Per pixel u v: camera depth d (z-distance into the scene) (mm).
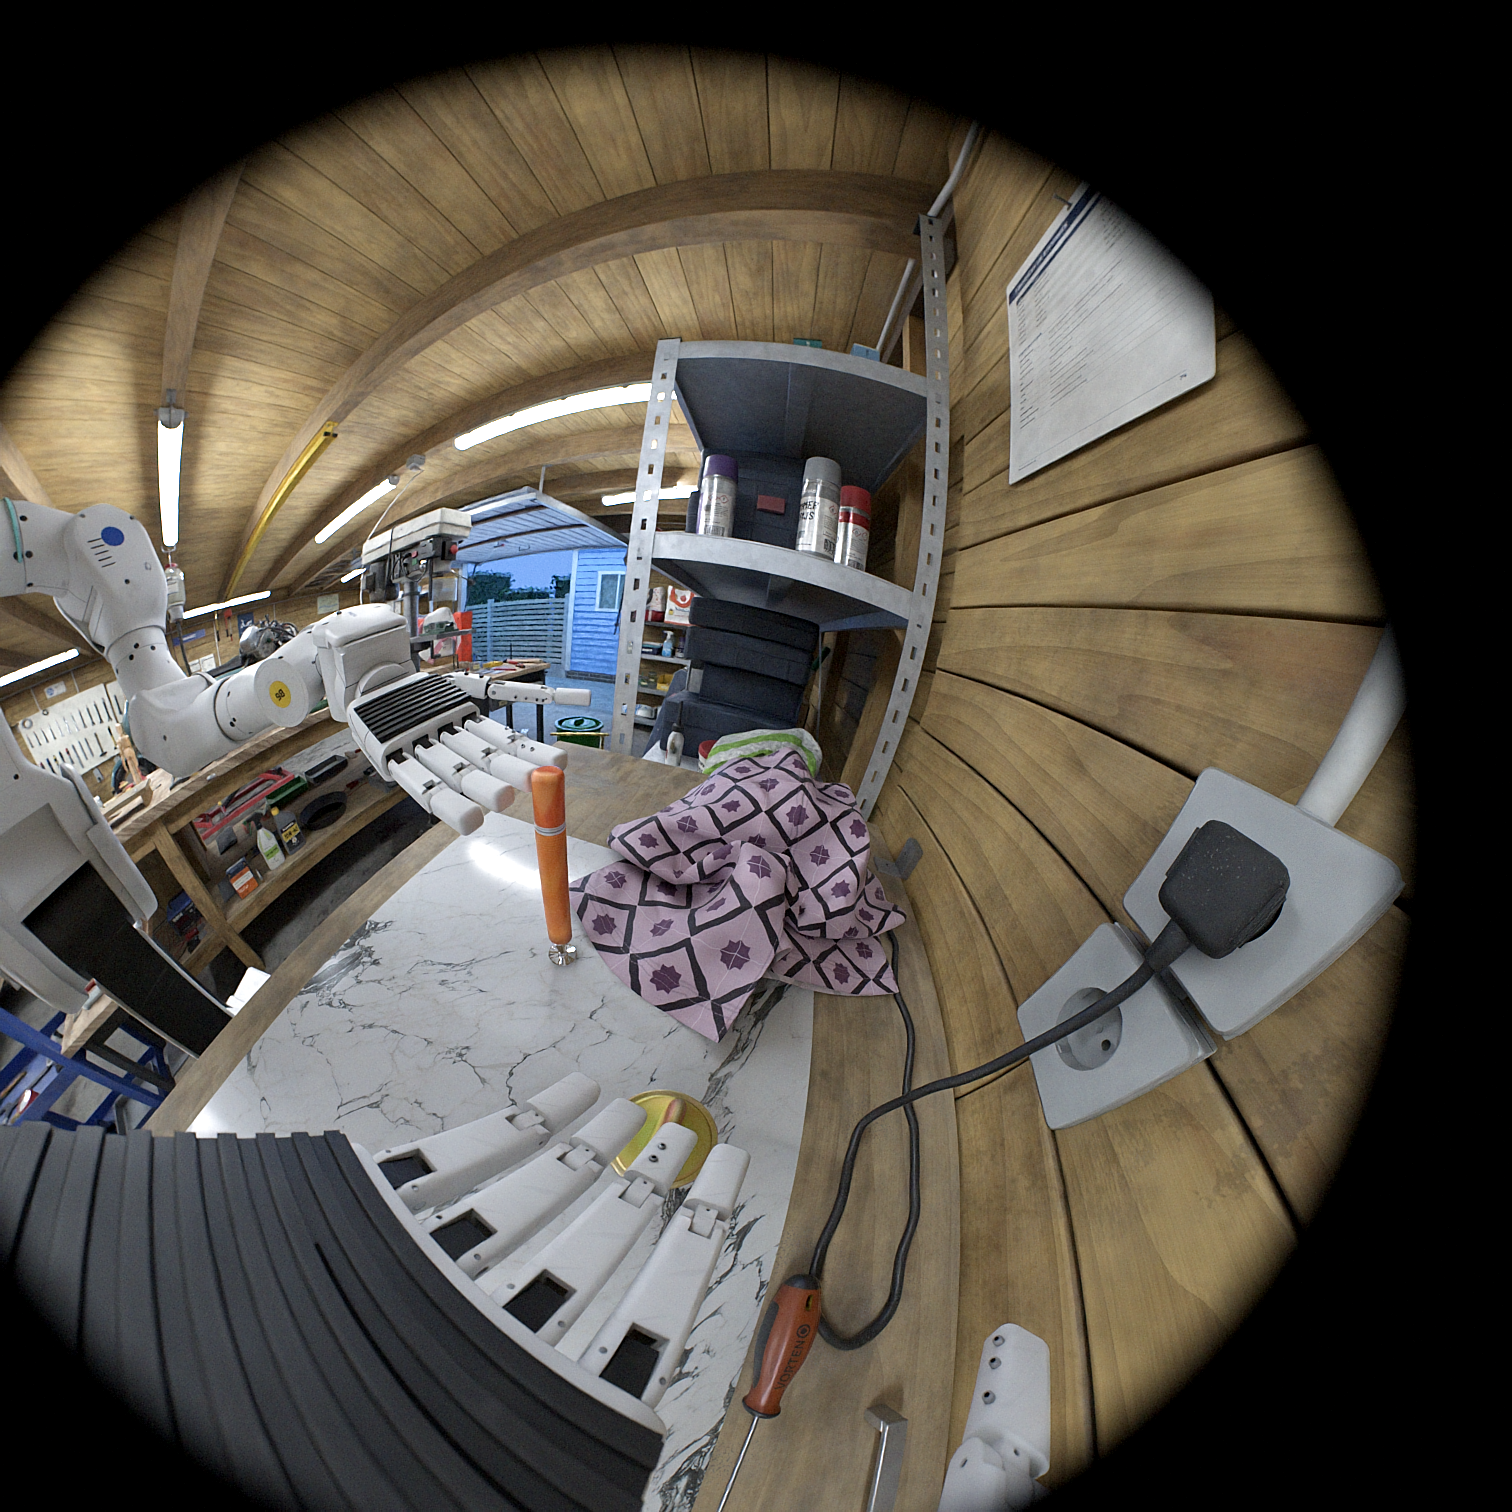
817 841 290
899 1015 188
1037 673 124
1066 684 92
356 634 156
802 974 216
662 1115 113
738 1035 186
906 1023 178
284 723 186
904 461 246
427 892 252
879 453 264
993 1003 132
